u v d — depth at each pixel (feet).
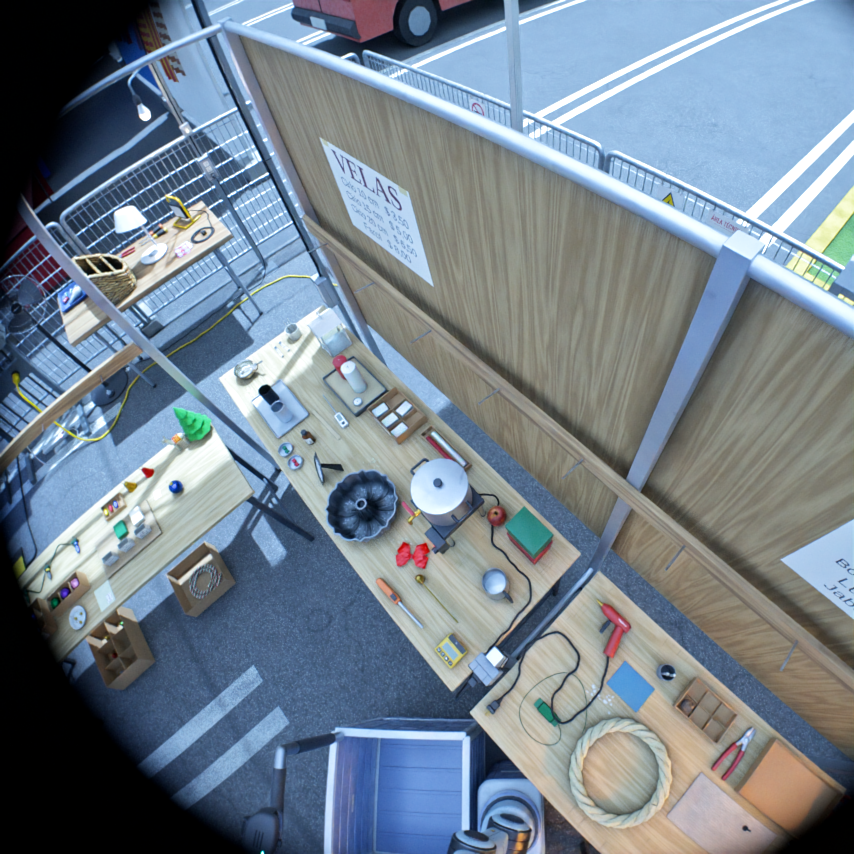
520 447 5.419
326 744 4.287
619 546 5.022
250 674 6.995
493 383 4.124
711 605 4.122
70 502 8.762
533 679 4.478
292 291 11.645
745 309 1.836
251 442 7.990
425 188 3.157
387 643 7.220
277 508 8.546
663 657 4.506
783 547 2.675
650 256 2.043
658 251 1.990
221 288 11.921
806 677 3.549
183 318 11.428
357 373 6.080
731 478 2.650
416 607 4.909
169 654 7.156
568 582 7.590
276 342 7.036
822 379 1.752
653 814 3.676
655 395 2.701
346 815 4.637
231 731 6.520
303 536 7.887
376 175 3.597
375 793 5.567
